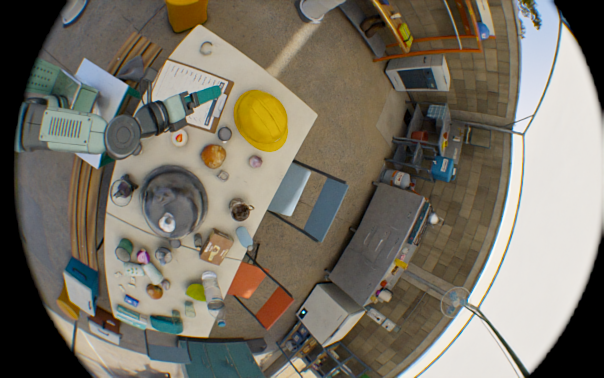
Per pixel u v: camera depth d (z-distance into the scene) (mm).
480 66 1259
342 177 2217
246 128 626
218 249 684
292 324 2522
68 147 61
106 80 299
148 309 484
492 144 1842
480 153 2002
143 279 484
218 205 695
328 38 1589
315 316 2163
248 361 1415
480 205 1771
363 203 2660
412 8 1218
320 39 1539
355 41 1815
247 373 1174
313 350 2398
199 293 595
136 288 450
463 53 1312
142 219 485
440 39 1389
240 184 738
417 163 2362
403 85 2267
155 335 964
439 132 2345
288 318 2389
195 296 568
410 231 1937
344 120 2009
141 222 482
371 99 2220
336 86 1820
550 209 426
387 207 2263
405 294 2043
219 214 705
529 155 1079
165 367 925
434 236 2172
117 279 375
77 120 70
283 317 2302
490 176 1766
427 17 1212
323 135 1880
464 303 1114
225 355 1333
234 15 994
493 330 468
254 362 1427
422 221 1900
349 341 2132
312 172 1912
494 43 802
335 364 1947
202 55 495
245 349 1636
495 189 1636
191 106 262
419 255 2213
